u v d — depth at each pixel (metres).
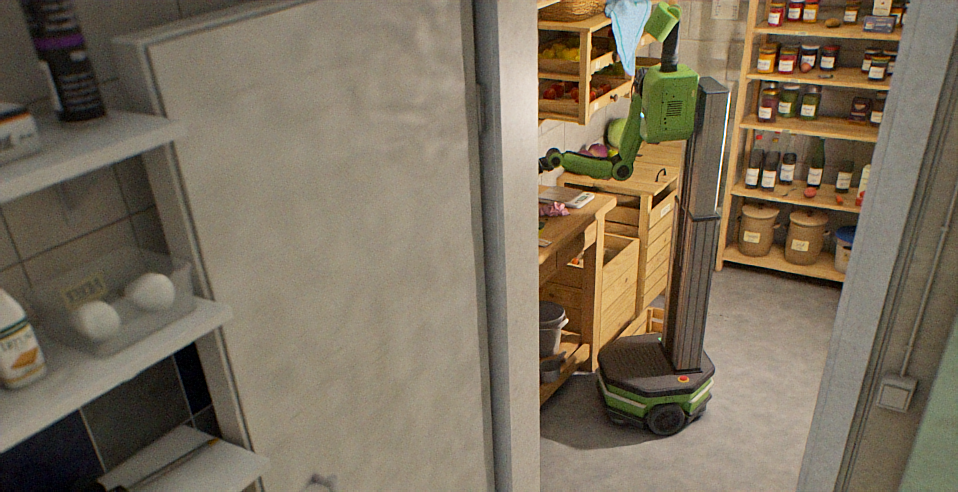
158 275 1.271
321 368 1.653
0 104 1.036
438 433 2.146
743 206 4.945
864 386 1.802
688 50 4.817
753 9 4.229
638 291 4.506
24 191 0.986
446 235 1.921
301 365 1.598
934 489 1.217
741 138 4.918
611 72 4.079
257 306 1.451
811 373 4.130
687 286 3.468
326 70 1.441
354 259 1.650
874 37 4.015
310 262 1.540
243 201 1.358
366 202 1.635
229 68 1.262
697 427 3.817
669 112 3.077
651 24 2.954
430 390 2.051
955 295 1.606
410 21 1.601
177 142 1.217
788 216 5.012
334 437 1.755
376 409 1.865
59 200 1.264
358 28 1.482
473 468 2.384
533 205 2.168
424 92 1.701
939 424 1.162
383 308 1.782
